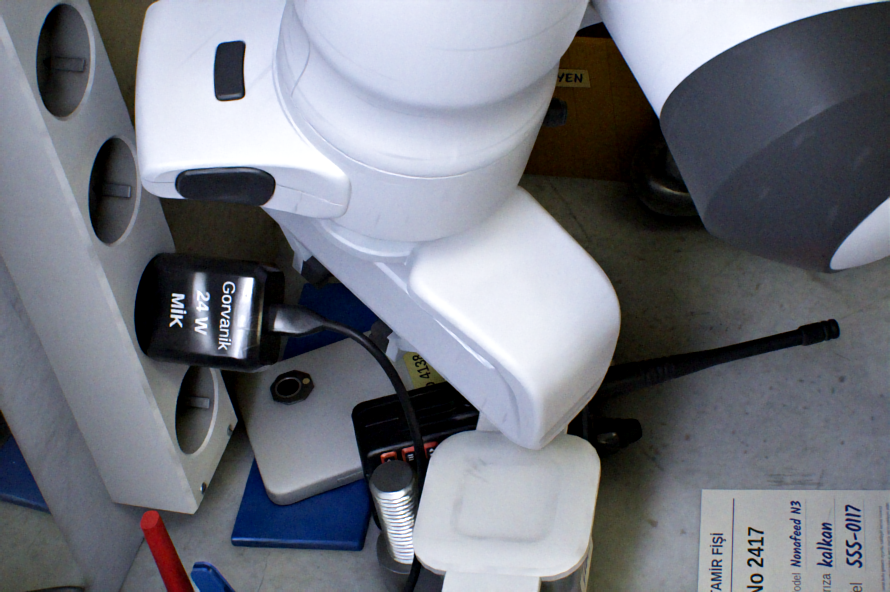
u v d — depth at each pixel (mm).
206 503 854
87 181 679
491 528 712
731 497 809
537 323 642
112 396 752
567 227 939
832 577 773
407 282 650
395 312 697
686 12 523
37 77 672
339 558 821
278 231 971
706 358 804
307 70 566
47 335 734
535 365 640
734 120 512
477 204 605
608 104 920
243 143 589
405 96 533
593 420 825
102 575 808
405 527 772
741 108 510
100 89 682
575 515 708
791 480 811
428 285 643
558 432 695
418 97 533
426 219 602
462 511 719
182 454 778
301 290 938
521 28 508
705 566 787
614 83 909
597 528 810
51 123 651
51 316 724
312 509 834
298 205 607
